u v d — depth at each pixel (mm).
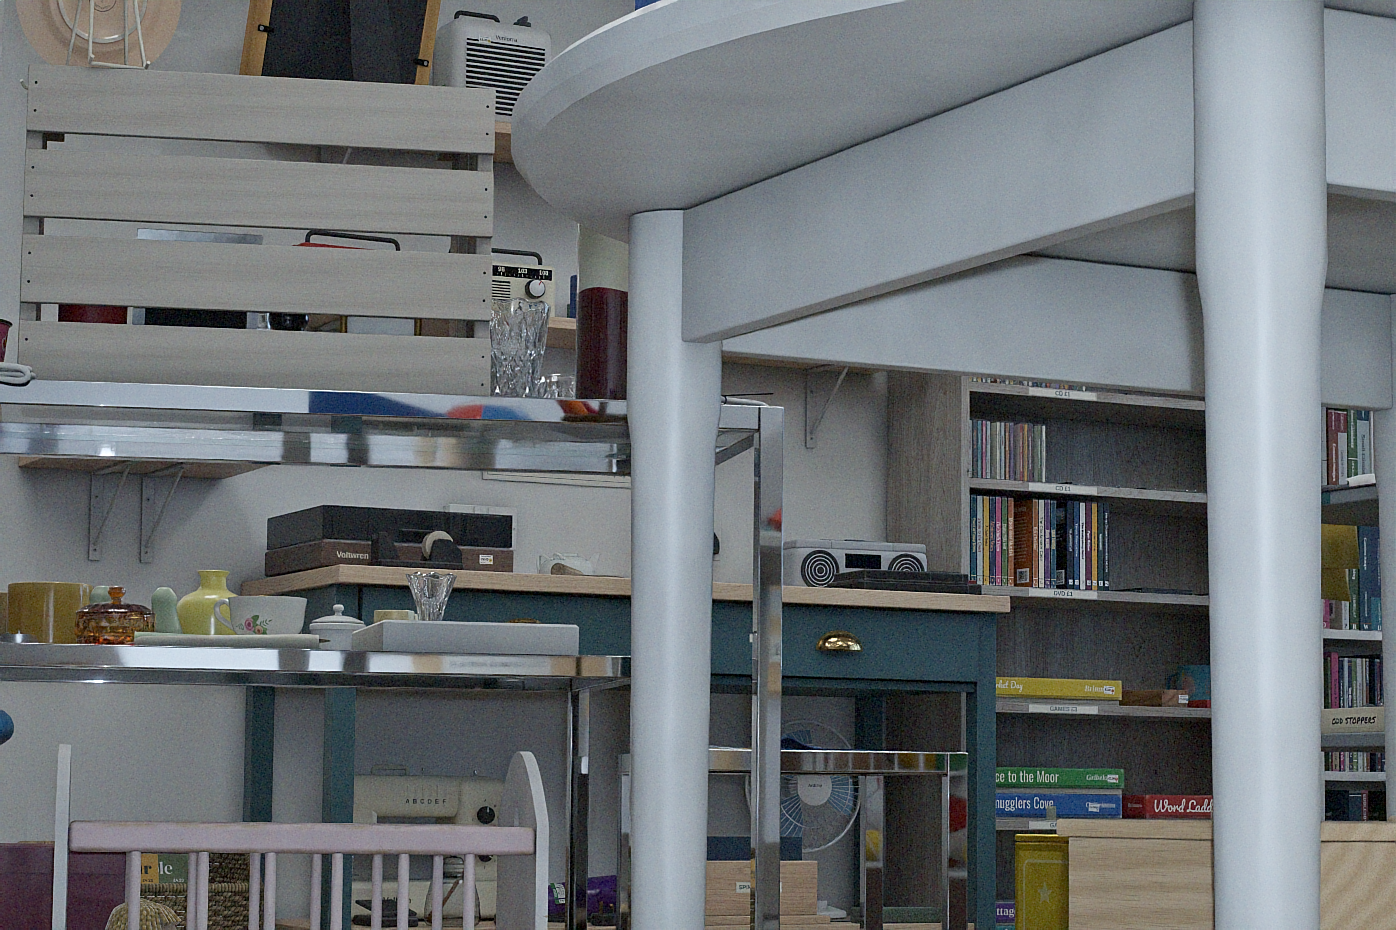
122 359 2910
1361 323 1930
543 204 6144
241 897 5382
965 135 1426
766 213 1603
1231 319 1210
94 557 5644
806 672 5727
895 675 5815
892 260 1481
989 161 1406
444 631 3308
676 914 1659
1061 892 1692
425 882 5665
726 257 1642
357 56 3046
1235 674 1196
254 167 2955
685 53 1344
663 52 1354
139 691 5667
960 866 3444
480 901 5704
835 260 1533
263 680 3681
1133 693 6463
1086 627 6607
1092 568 6328
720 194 1655
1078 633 6596
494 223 6091
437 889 3220
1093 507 6343
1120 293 1847
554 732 6046
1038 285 1820
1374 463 1954
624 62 1380
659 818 1664
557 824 6030
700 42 1332
